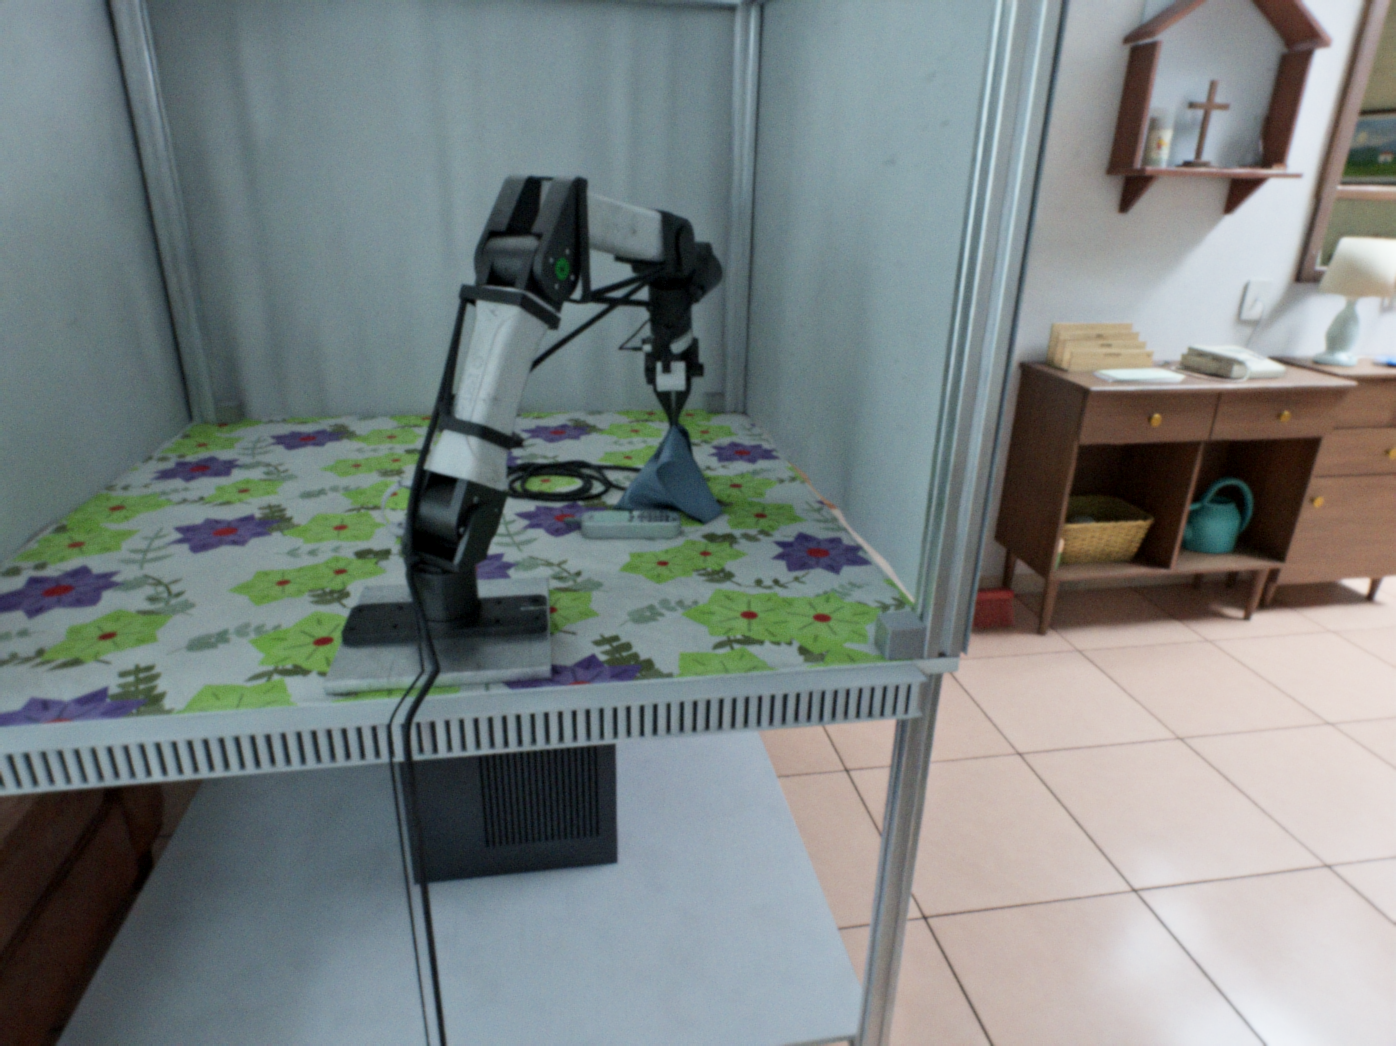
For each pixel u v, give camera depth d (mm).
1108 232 2472
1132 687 2344
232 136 1496
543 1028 1117
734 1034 1114
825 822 1820
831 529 1188
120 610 926
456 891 1328
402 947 1229
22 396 1104
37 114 1164
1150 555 2631
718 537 1153
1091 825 1829
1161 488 2571
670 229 1023
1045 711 2226
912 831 962
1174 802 1904
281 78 1473
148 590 972
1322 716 2233
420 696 754
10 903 1142
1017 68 673
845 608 967
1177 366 2553
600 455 1486
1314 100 2434
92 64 1306
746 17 1519
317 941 1236
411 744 768
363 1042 1093
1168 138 2299
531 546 1111
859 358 1138
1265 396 2368
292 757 753
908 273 982
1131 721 2193
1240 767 2026
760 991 1175
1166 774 1996
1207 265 2563
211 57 1447
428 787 1276
